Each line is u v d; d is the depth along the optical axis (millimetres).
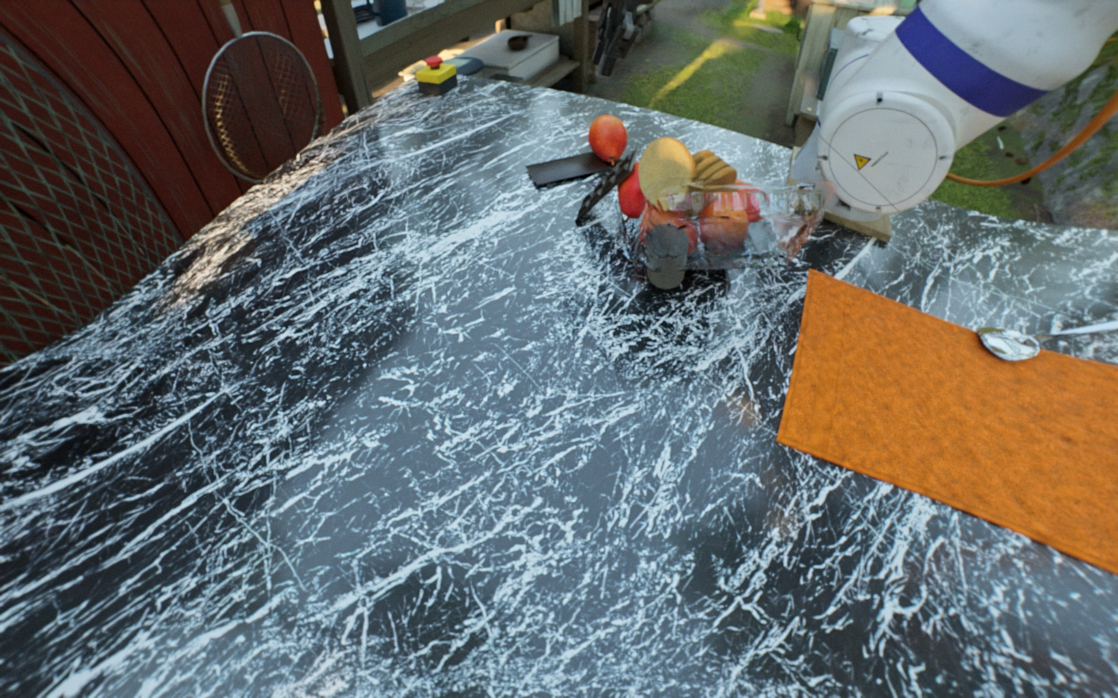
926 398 497
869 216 697
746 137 910
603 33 646
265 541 427
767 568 397
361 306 639
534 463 488
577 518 448
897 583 373
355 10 1554
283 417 527
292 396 547
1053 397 489
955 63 382
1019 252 671
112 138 801
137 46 787
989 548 390
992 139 2638
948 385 506
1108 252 662
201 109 937
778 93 3017
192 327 625
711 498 451
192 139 945
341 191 825
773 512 434
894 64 424
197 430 512
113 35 757
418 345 593
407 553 426
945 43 383
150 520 436
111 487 461
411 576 411
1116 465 439
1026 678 337
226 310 645
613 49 598
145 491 458
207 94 936
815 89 2124
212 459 487
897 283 633
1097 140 2179
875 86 442
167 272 711
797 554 402
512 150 883
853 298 611
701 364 559
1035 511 408
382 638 370
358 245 723
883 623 353
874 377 524
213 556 413
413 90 1101
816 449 471
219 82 950
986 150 2524
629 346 581
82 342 612
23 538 431
